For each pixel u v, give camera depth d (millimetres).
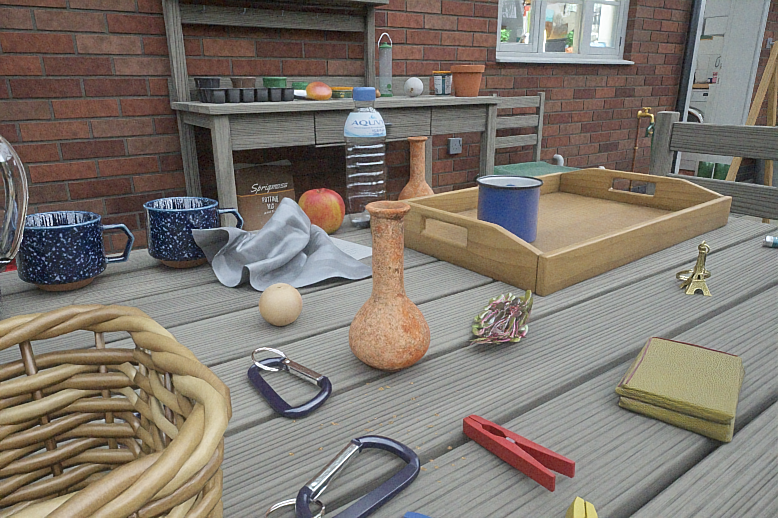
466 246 628
